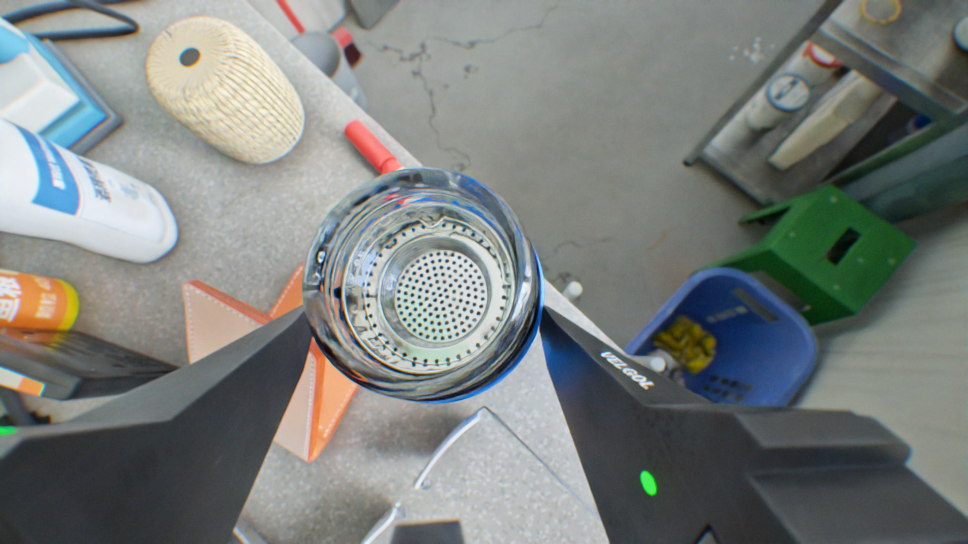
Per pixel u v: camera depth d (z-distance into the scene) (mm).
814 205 801
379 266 137
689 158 1116
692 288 826
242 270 275
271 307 268
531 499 232
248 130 248
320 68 1165
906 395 602
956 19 644
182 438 67
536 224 1152
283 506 242
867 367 708
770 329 866
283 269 273
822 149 1028
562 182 1171
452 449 241
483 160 1205
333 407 245
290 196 284
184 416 67
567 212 1152
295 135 281
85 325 276
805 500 52
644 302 1083
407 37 1314
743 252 895
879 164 753
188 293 186
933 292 724
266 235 279
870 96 821
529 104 1231
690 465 66
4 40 262
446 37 1302
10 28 287
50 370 197
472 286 143
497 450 239
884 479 57
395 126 1252
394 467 242
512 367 127
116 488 56
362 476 242
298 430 215
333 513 239
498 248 127
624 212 1138
